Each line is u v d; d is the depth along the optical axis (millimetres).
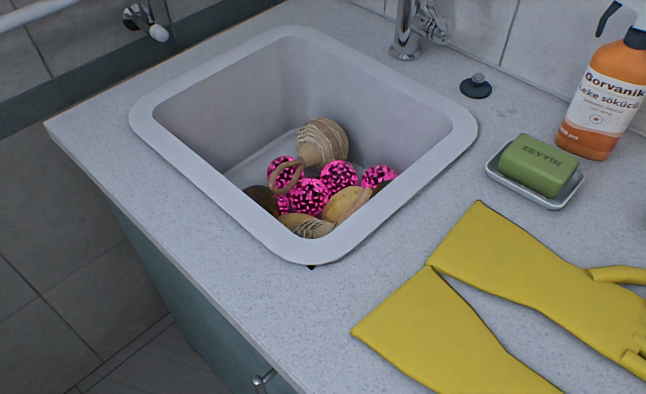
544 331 519
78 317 1253
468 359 486
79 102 937
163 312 1512
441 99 757
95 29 882
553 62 746
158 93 780
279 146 999
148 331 1496
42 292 1123
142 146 715
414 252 587
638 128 710
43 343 1213
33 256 1052
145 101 768
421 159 675
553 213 621
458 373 478
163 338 1480
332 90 896
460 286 556
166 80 817
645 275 541
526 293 534
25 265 1049
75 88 915
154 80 818
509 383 467
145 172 681
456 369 481
